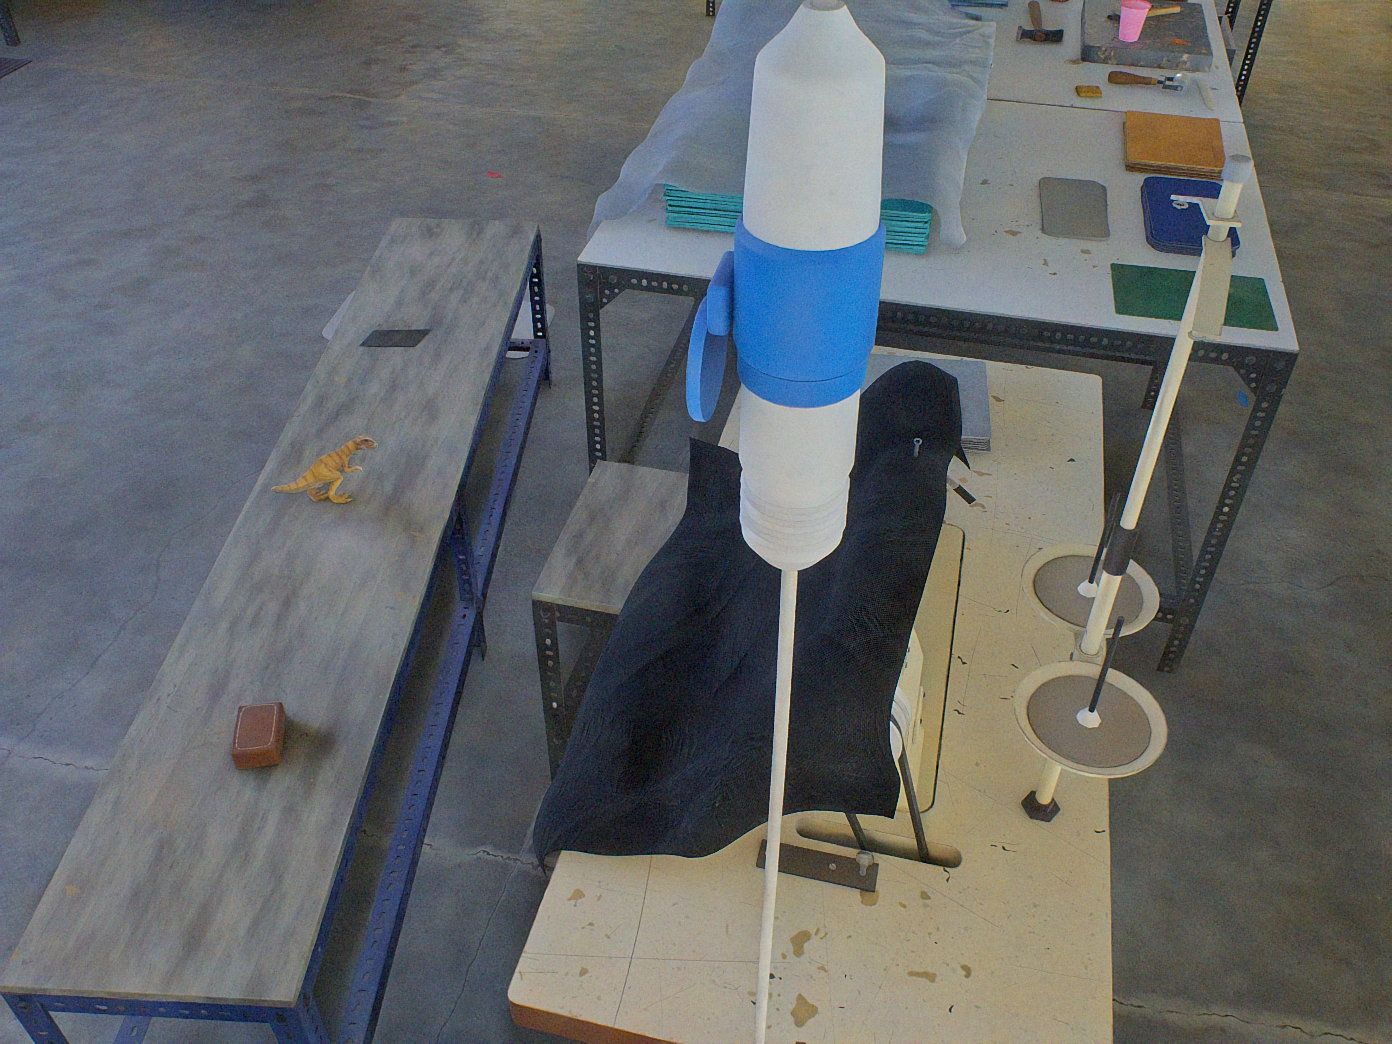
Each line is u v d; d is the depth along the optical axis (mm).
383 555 2036
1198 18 3069
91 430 3084
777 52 405
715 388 512
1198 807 2207
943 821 1272
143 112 4647
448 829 2170
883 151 2338
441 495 2157
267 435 3068
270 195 4105
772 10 2988
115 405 3168
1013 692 1408
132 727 1754
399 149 4390
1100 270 2165
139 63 5040
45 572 2681
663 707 1371
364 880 2090
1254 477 2942
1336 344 3398
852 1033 1097
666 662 1419
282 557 2032
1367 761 2287
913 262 2187
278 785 1676
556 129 4527
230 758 1711
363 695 1801
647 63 5045
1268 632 2544
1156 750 1039
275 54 5121
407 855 1976
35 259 3764
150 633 2539
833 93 399
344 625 1911
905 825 1268
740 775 1161
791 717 1118
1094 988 1130
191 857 1588
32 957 1480
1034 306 2070
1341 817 2191
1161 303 2074
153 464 2977
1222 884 2086
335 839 1609
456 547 2335
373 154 4357
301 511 2123
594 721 1359
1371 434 3075
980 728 1367
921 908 1194
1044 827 1266
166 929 1509
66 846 2142
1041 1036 1095
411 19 5458
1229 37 4649
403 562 2023
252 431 3081
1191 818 2189
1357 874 2101
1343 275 3695
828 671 1115
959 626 1489
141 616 2577
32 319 3494
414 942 2001
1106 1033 1098
